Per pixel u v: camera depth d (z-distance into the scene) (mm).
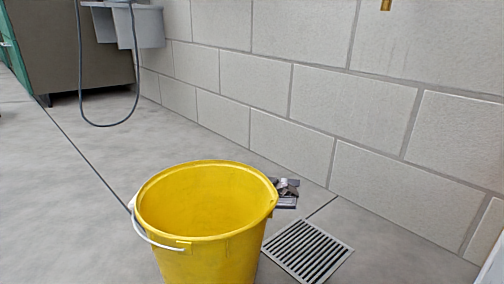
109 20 1673
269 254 762
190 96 1598
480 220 726
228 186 715
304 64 979
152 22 1530
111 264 713
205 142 1406
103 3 1338
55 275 676
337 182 1020
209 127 1545
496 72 620
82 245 765
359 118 887
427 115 744
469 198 729
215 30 1271
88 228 824
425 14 683
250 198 691
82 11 1717
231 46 1224
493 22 600
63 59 1731
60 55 1714
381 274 724
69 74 1780
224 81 1330
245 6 1099
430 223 820
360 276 716
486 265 258
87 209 901
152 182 612
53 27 1646
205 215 741
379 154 874
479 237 738
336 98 926
